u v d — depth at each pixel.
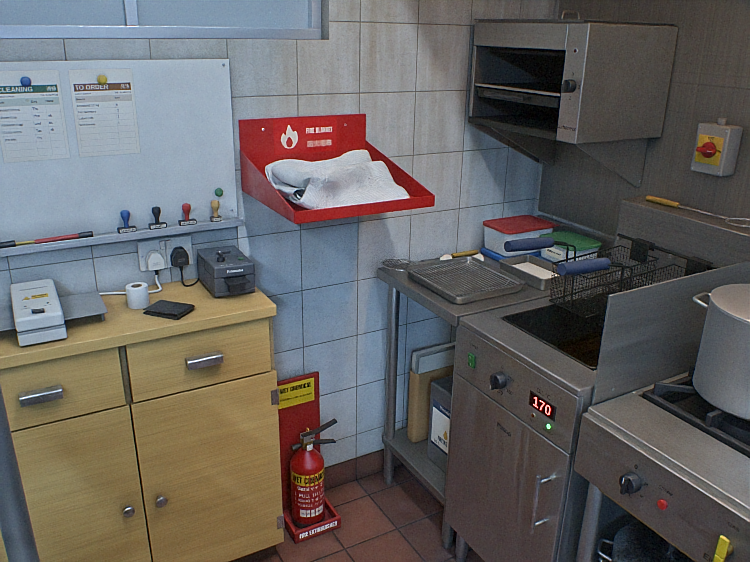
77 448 1.594
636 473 1.337
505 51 2.023
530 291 1.992
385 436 2.384
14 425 1.500
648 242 1.881
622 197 2.114
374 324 2.285
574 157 2.264
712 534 1.199
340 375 2.283
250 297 1.773
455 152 2.221
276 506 1.963
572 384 1.467
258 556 2.083
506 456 1.715
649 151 1.997
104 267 1.766
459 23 2.068
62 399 1.537
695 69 1.820
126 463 1.673
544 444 1.575
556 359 1.579
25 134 1.561
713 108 1.793
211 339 1.680
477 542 1.904
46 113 1.569
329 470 2.394
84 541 1.683
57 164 1.618
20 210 1.609
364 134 2.021
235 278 1.760
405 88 2.047
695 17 1.793
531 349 1.626
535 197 2.467
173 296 1.768
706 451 1.300
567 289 1.894
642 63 1.812
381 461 2.509
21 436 1.516
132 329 1.571
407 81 2.043
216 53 1.732
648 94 1.863
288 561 2.086
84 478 1.628
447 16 2.039
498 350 1.672
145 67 1.647
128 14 1.651
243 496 1.890
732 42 1.714
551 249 2.161
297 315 2.118
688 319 1.550
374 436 2.455
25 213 1.617
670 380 1.569
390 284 2.104
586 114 1.768
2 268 1.640
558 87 2.033
